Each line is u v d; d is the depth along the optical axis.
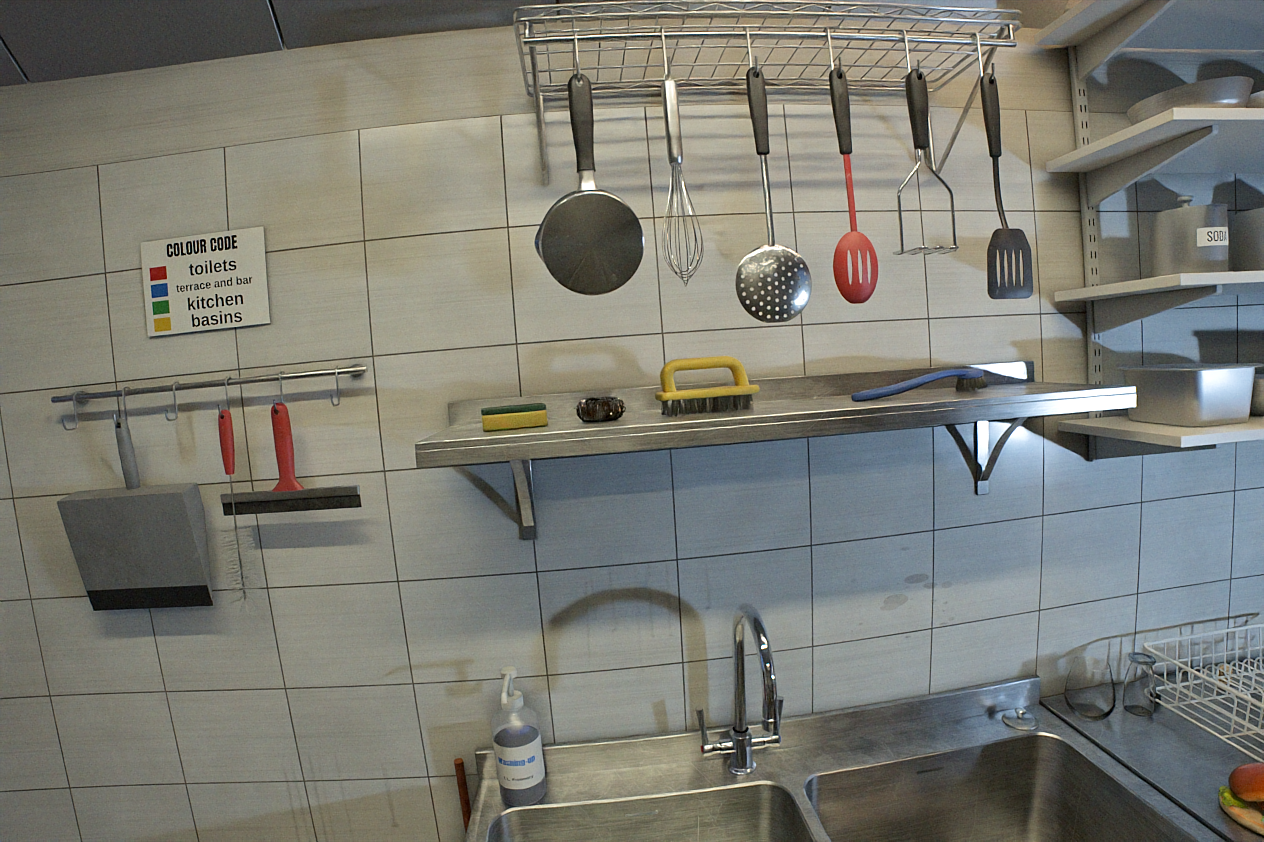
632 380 1.066
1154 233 0.955
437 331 1.042
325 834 1.108
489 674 1.097
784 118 1.043
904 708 1.129
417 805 1.112
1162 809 0.836
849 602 1.122
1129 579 1.155
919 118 0.784
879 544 1.115
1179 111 0.792
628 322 1.058
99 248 0.995
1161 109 0.901
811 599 1.117
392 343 1.039
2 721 1.056
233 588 0.974
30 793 1.071
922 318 1.085
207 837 1.097
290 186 1.007
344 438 1.048
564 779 1.087
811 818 0.927
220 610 1.061
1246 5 0.906
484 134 1.018
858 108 1.047
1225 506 1.155
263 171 1.002
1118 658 1.169
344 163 1.009
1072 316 1.101
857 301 0.805
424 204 1.023
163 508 0.954
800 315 1.072
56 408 1.014
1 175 0.976
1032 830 1.065
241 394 1.033
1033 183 1.075
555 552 1.084
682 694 1.119
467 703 1.099
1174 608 1.168
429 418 1.053
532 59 0.824
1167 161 0.900
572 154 1.029
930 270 1.078
